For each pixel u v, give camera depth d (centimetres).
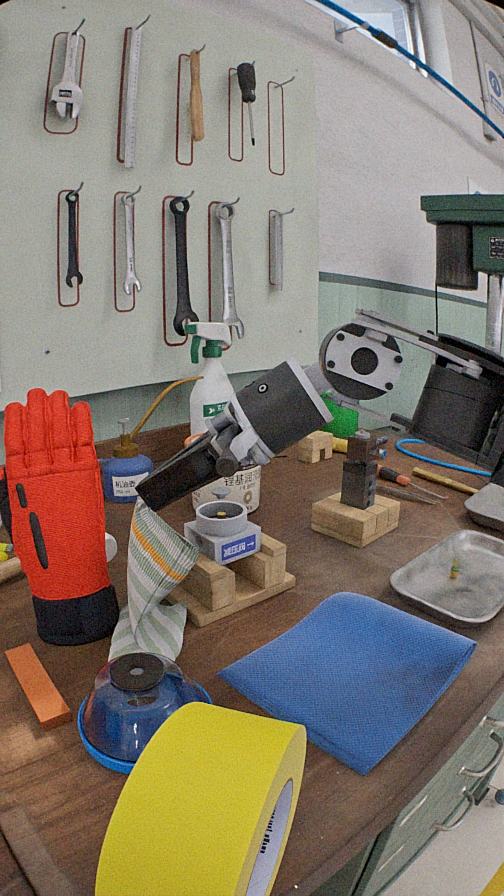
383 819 27.4
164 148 68.5
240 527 47.2
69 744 31.3
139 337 79.4
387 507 62.1
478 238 100.6
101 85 56.0
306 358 107.0
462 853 91.6
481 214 95.2
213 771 15.6
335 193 101.6
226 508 50.4
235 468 29.3
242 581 50.5
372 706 34.3
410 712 33.3
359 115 97.7
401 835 58.3
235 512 50.1
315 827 25.5
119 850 13.6
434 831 83.5
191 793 14.9
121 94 58.9
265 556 48.5
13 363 66.5
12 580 52.2
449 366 31.9
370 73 94.5
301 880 22.1
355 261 113.2
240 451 31.3
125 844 13.7
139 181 68.4
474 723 35.5
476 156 139.9
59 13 43.9
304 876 22.3
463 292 154.1
